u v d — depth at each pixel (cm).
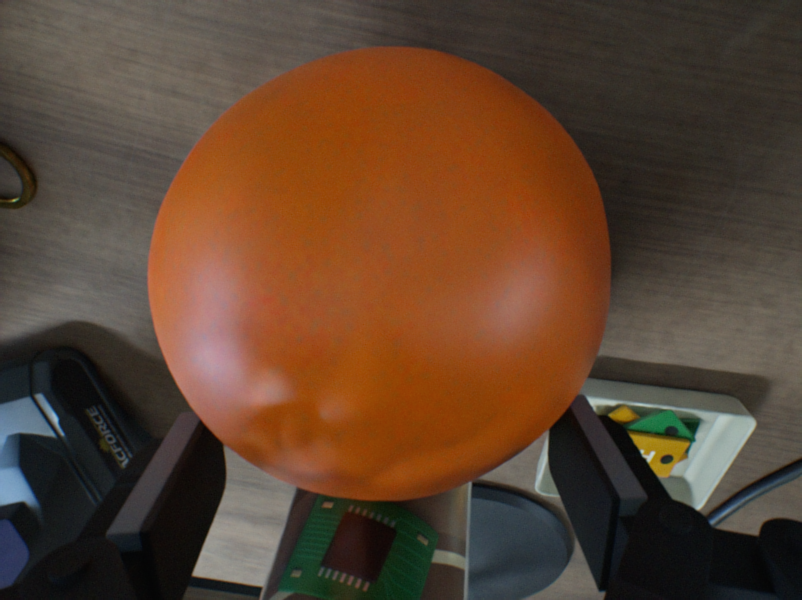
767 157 16.3
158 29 15.2
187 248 8.6
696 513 9.3
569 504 12.1
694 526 9.0
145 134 17.0
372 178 8.1
